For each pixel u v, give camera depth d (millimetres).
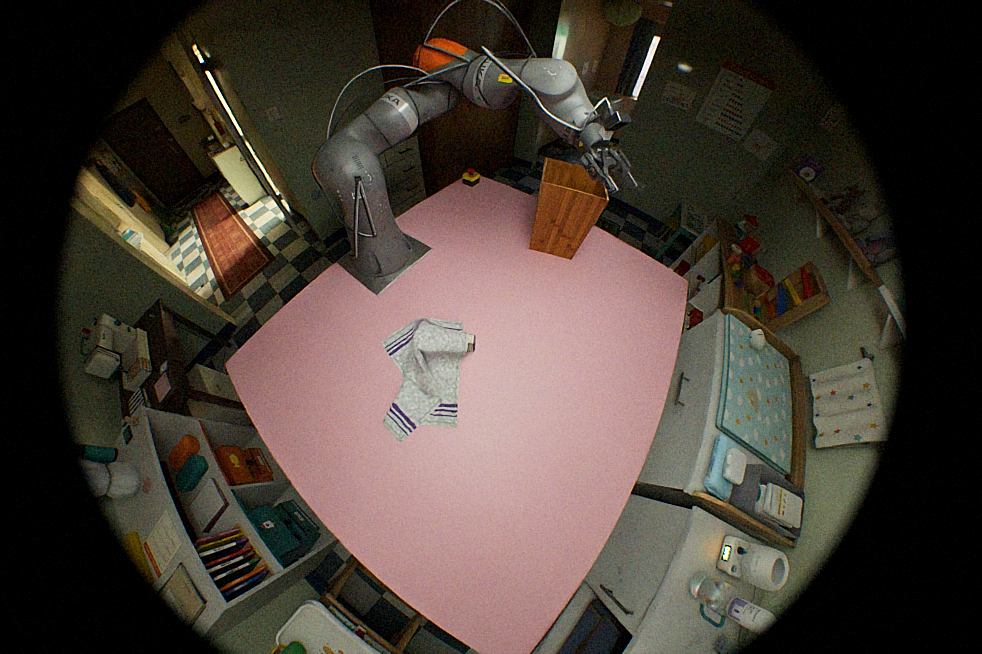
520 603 355
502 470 523
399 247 779
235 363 615
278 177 1835
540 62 349
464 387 628
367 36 1135
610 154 418
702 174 1761
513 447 552
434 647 698
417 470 515
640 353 691
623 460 529
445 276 820
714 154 1553
